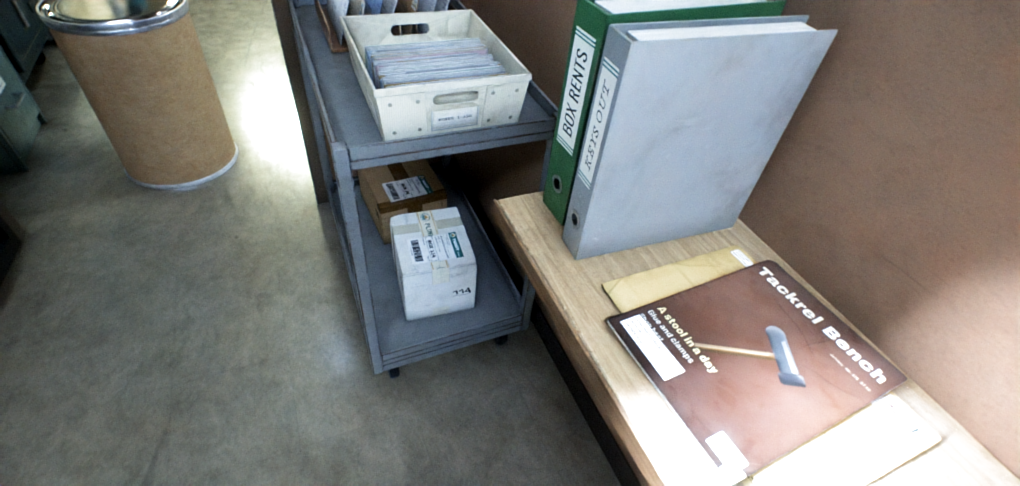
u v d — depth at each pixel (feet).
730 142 1.996
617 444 4.297
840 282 2.085
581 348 1.856
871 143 1.854
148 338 4.968
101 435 4.261
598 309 1.989
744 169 2.151
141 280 5.469
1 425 4.244
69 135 7.195
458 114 3.100
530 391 4.943
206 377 4.729
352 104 3.375
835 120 1.959
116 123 5.909
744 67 1.745
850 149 1.930
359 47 3.608
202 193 6.574
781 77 1.844
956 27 1.549
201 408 4.511
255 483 4.104
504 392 4.909
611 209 2.021
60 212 6.088
